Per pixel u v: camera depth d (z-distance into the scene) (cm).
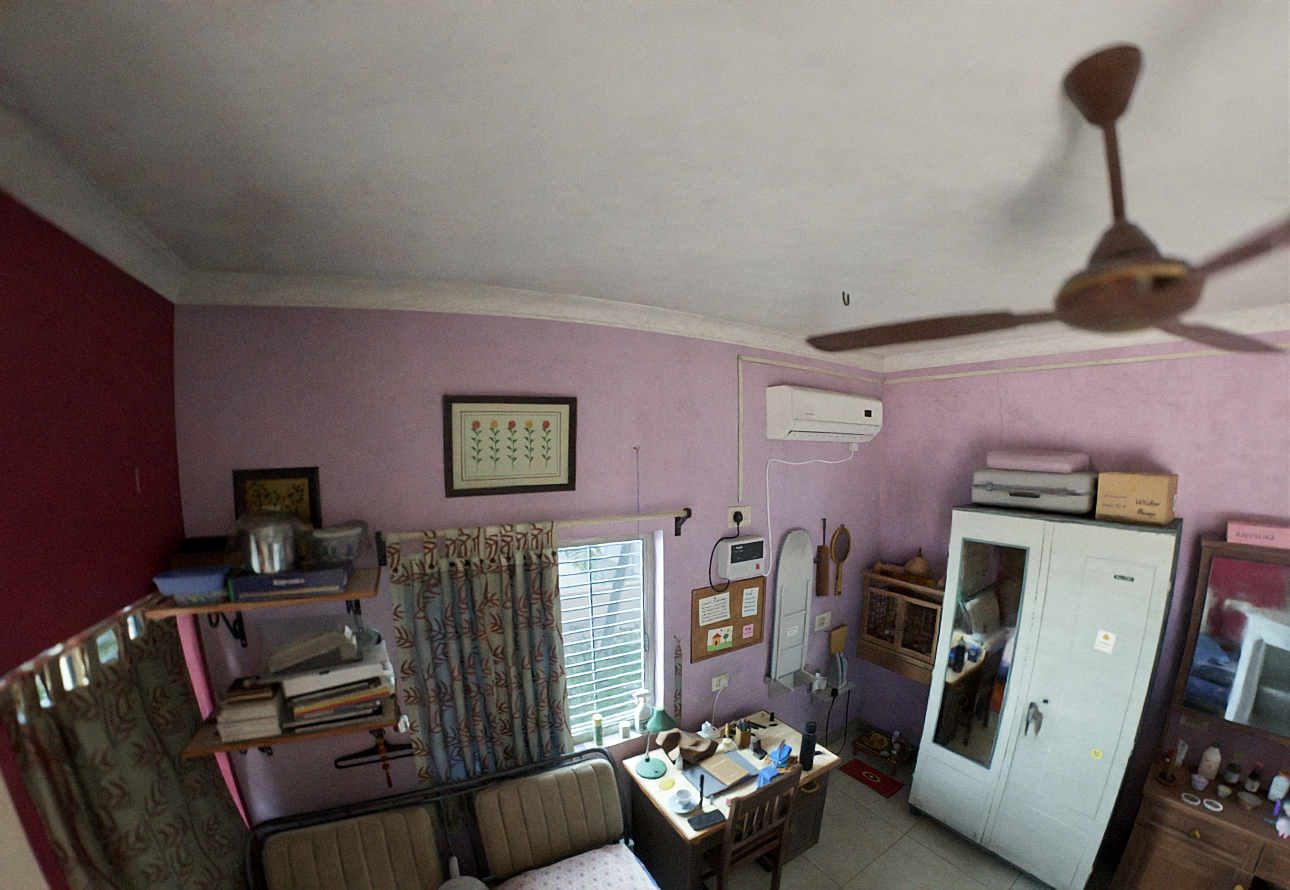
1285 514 126.0
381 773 164.6
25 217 56.4
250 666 138.5
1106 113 49.8
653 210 112.4
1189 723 152.4
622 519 201.9
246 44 46.5
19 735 54.8
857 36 52.9
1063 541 167.8
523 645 179.1
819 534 283.3
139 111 52.4
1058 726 166.1
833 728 317.1
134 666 94.2
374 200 95.1
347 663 135.8
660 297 187.9
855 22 50.5
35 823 50.9
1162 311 47.6
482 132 75.9
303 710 123.6
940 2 45.1
